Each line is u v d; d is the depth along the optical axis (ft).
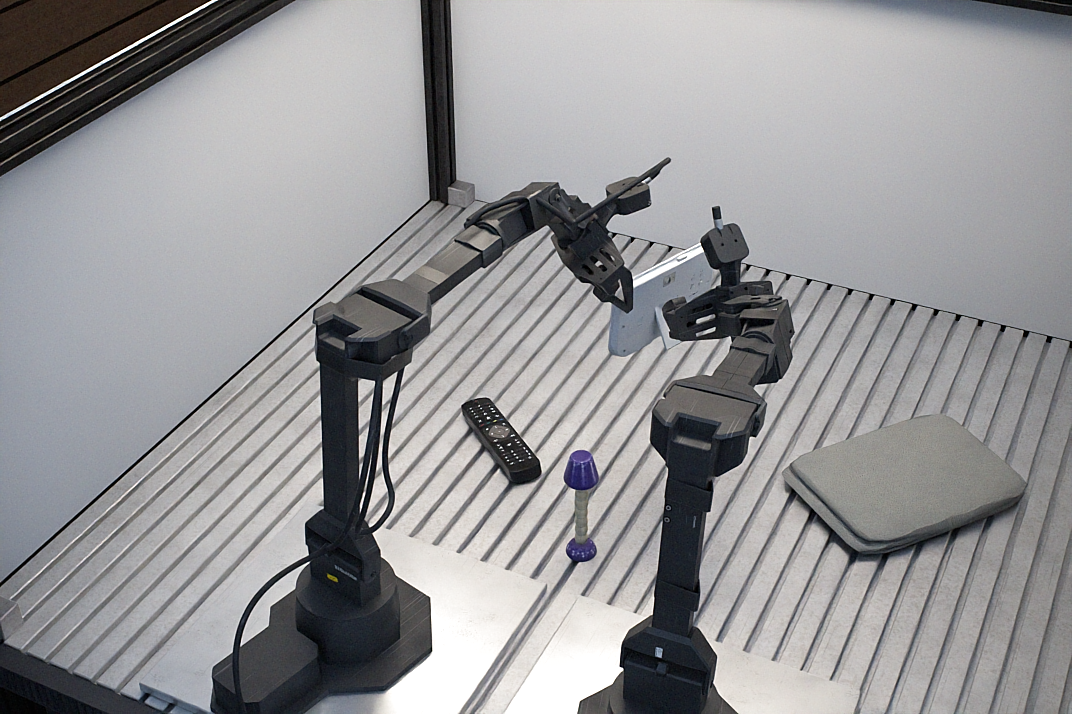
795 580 6.117
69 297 6.061
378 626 5.591
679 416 4.611
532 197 5.557
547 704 5.500
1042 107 6.993
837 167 7.664
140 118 6.181
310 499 6.570
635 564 6.260
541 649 5.798
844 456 6.630
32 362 5.955
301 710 5.447
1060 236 7.305
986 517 6.474
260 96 6.957
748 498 6.558
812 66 7.421
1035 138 7.091
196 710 5.511
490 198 8.846
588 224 5.851
